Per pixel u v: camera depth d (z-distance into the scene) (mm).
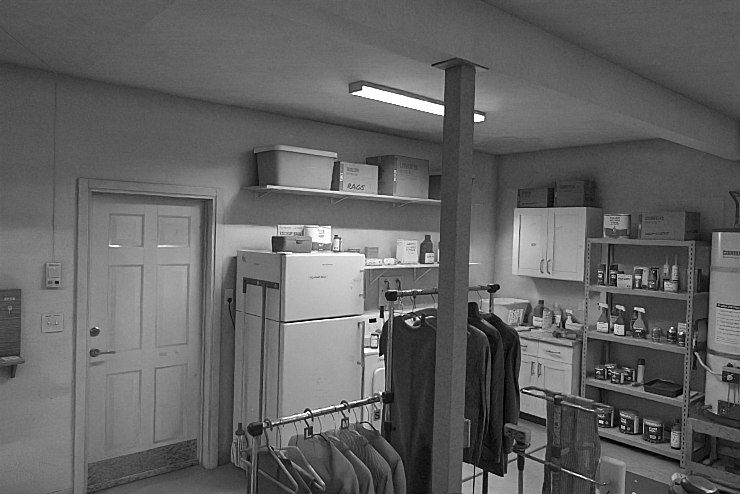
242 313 4021
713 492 1645
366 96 3537
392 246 5327
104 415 3784
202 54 2961
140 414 3943
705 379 4717
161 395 4037
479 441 2575
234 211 4235
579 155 5608
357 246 5042
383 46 2007
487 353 2565
